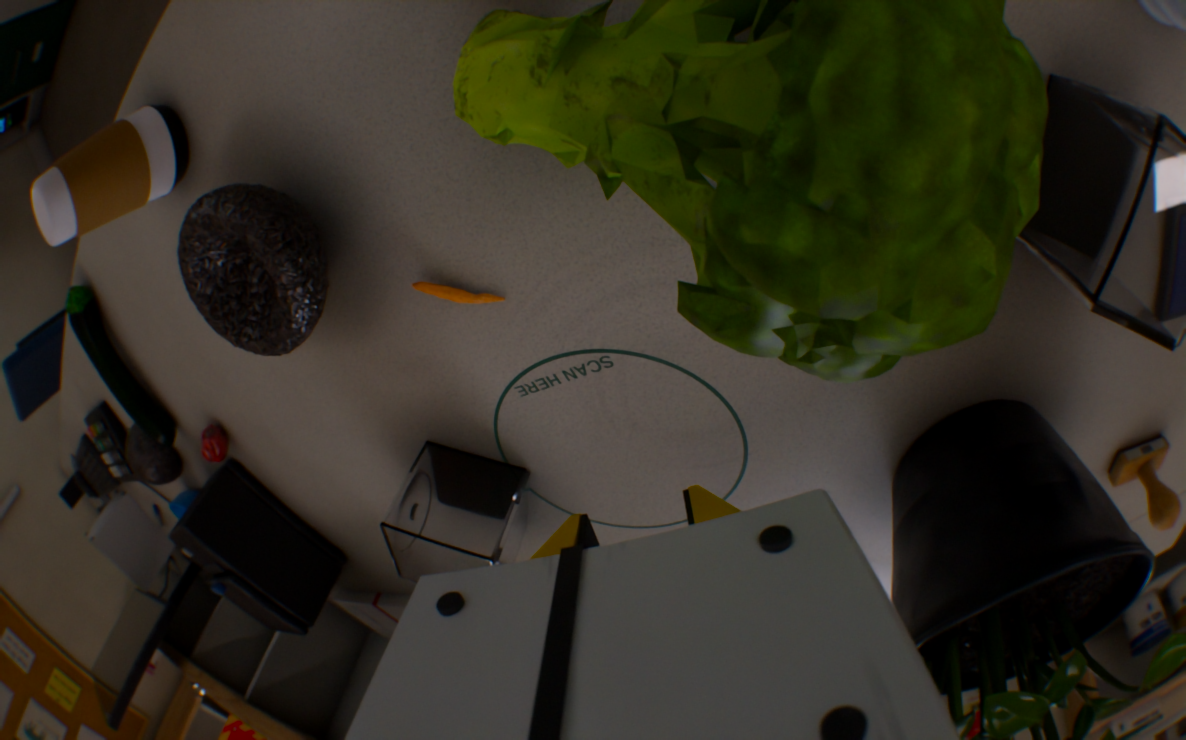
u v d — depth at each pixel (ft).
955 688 0.547
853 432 0.876
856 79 0.167
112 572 3.644
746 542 0.278
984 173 0.178
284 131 0.693
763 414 0.890
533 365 0.916
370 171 0.725
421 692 0.229
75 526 3.366
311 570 1.539
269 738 1.288
